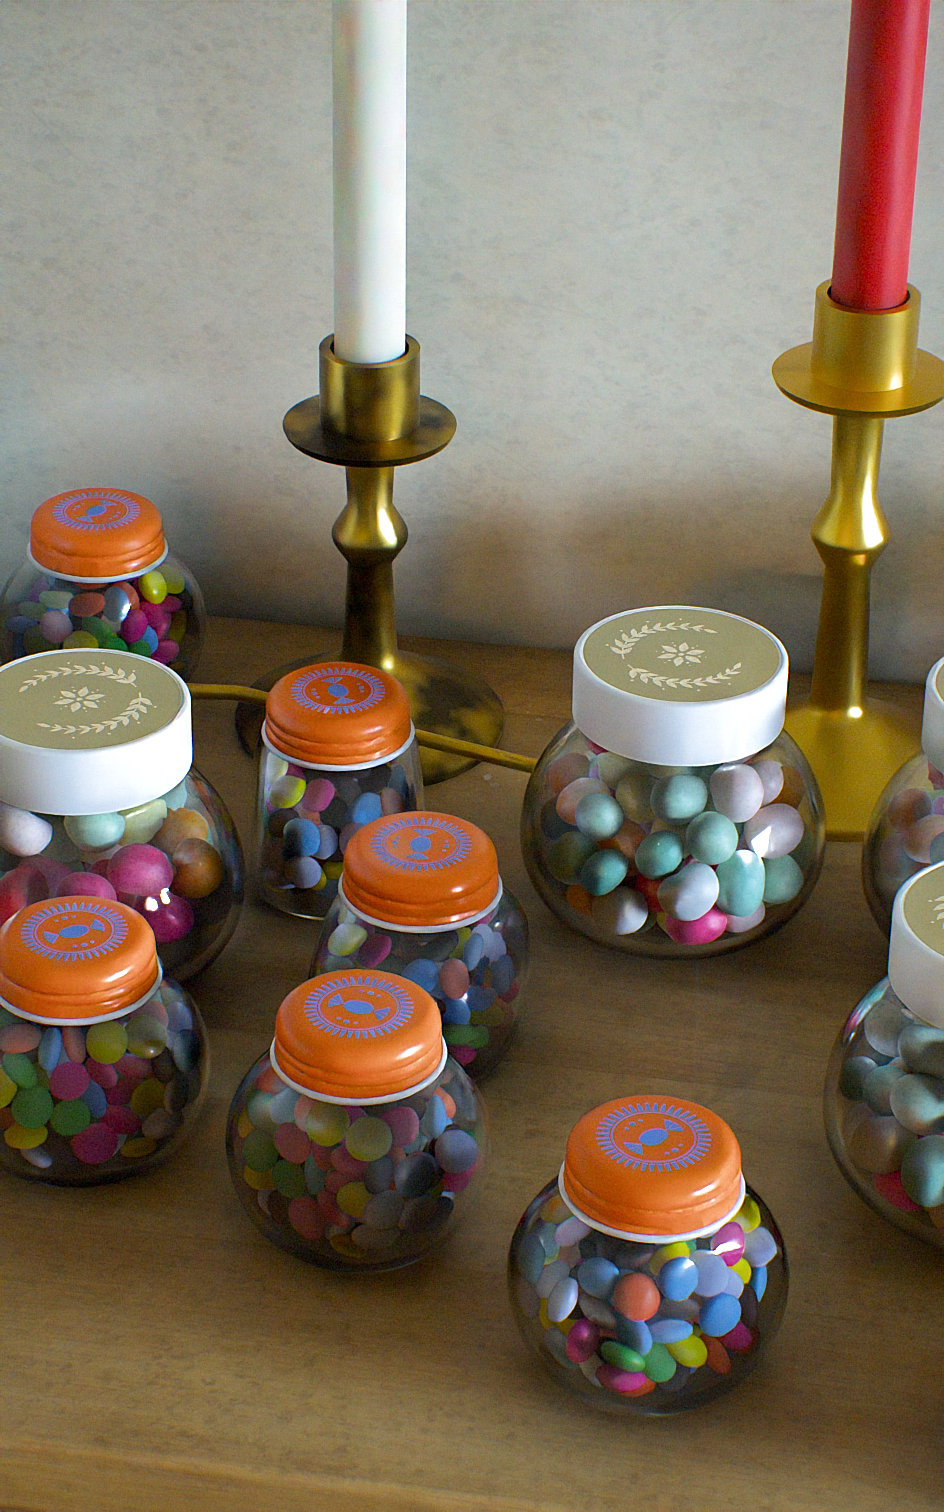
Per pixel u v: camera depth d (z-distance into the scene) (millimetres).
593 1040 1018
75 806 985
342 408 1103
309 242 1171
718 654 1032
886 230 1050
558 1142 976
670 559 1203
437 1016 915
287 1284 922
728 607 1208
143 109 1159
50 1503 877
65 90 1161
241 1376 891
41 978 927
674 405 1176
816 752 1125
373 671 1068
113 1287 920
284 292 1181
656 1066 1007
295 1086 907
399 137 1069
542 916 1074
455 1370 894
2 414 1221
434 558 1218
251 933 1063
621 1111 877
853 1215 950
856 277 1058
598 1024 1025
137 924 946
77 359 1206
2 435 1225
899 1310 917
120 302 1193
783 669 1025
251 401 1202
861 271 1057
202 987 1038
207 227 1175
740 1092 997
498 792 1136
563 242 1156
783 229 1141
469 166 1149
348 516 1130
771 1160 971
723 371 1167
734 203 1140
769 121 1125
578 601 1216
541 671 1205
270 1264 929
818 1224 947
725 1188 860
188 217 1174
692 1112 878
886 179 1043
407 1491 857
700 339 1163
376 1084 901
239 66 1147
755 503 1188
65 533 1144
